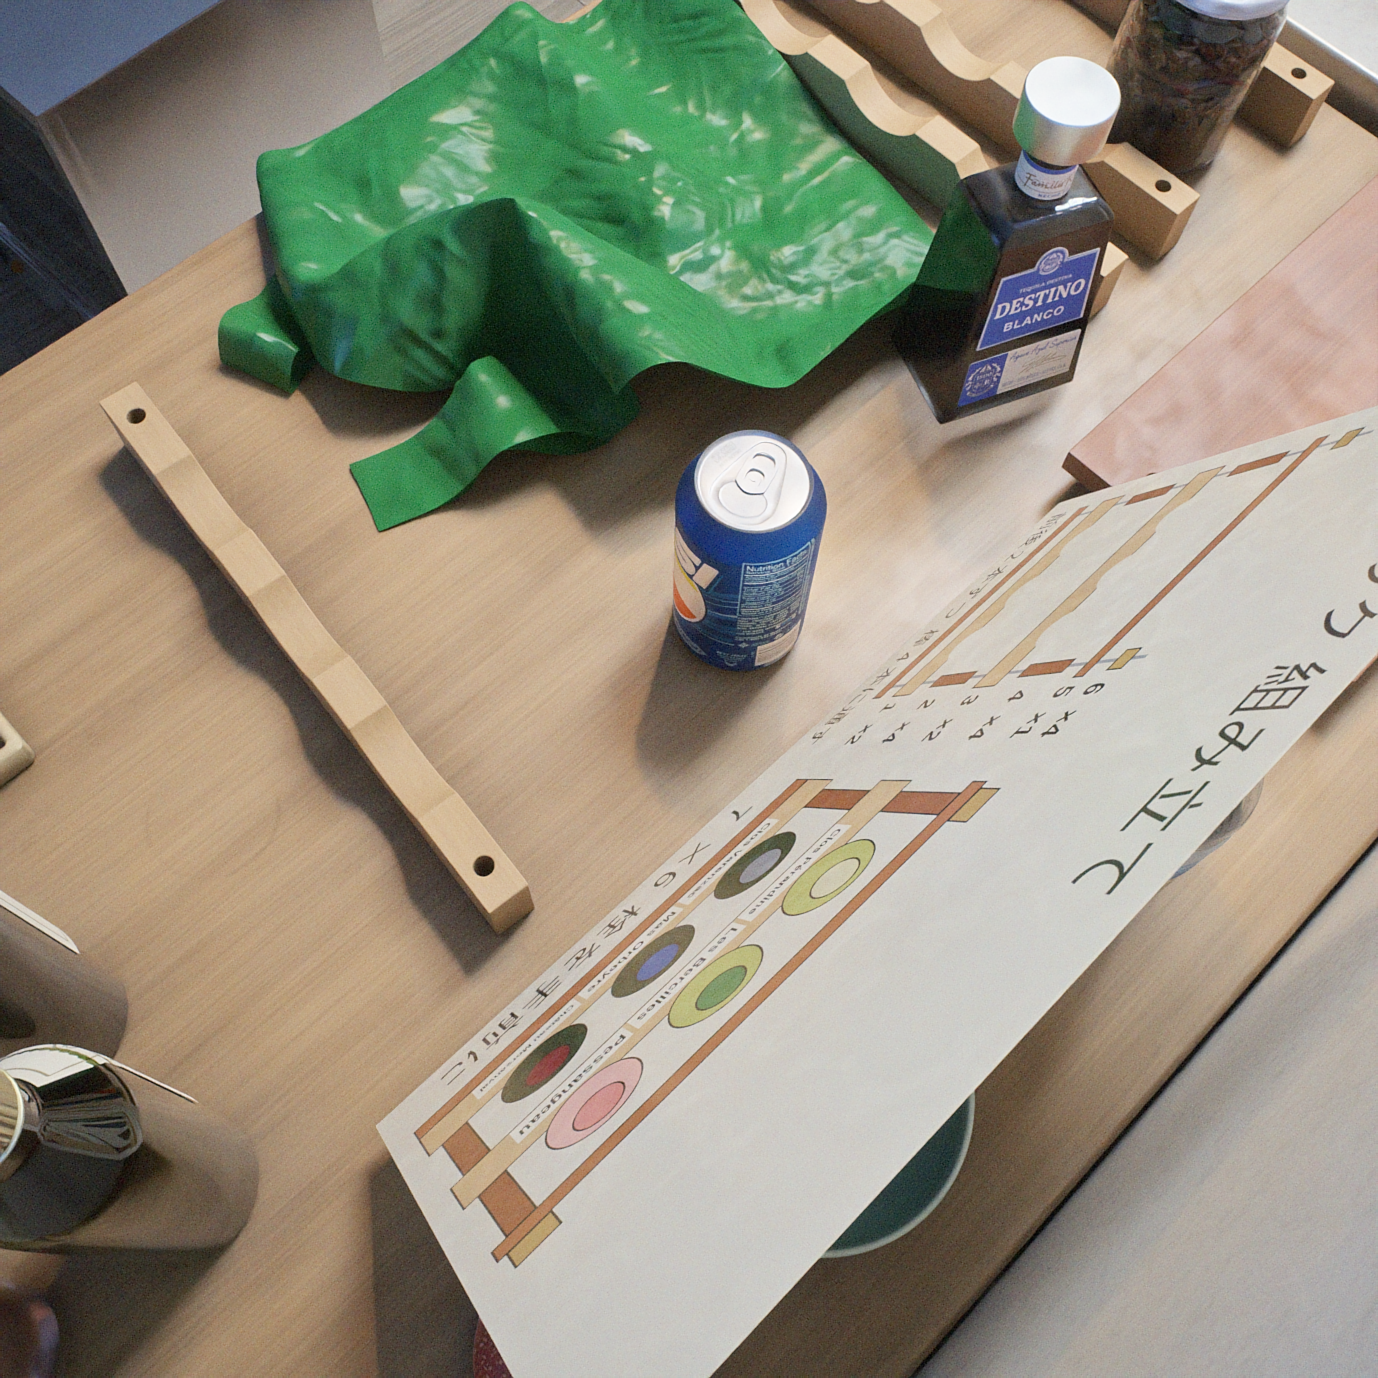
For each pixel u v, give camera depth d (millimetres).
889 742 528
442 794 588
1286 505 466
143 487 680
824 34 825
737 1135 344
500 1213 396
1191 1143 477
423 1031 578
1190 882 617
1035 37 830
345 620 655
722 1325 280
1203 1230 379
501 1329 338
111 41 1192
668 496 689
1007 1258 551
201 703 635
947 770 463
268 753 626
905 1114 302
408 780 598
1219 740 355
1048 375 705
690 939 486
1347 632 359
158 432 651
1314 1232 305
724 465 556
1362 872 625
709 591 581
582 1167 386
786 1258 286
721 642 618
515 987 587
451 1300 537
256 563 625
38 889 597
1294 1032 481
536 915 600
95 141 1214
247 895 599
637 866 611
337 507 680
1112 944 604
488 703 640
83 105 1182
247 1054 572
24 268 1630
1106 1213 502
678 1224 326
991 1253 551
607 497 688
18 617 649
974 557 681
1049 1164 566
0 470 681
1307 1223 314
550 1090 451
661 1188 346
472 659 649
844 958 390
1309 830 629
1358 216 739
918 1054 320
